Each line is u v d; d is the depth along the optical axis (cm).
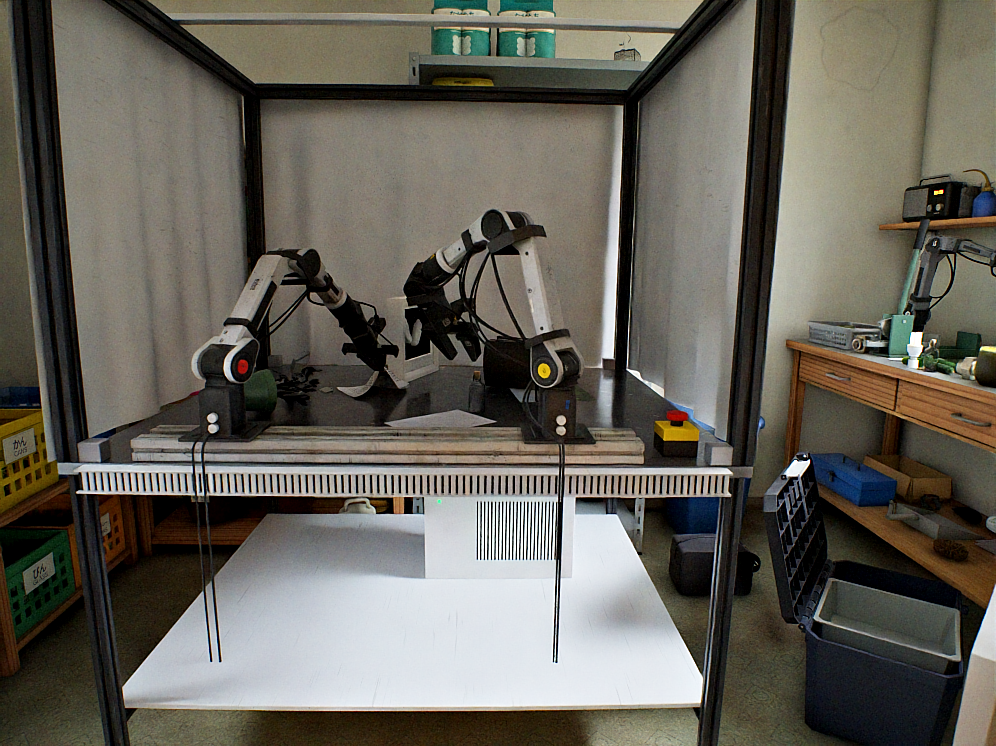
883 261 273.5
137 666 171.9
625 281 213.3
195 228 169.2
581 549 198.7
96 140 125.4
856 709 144.0
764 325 110.7
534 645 148.2
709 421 144.0
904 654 144.4
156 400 147.8
